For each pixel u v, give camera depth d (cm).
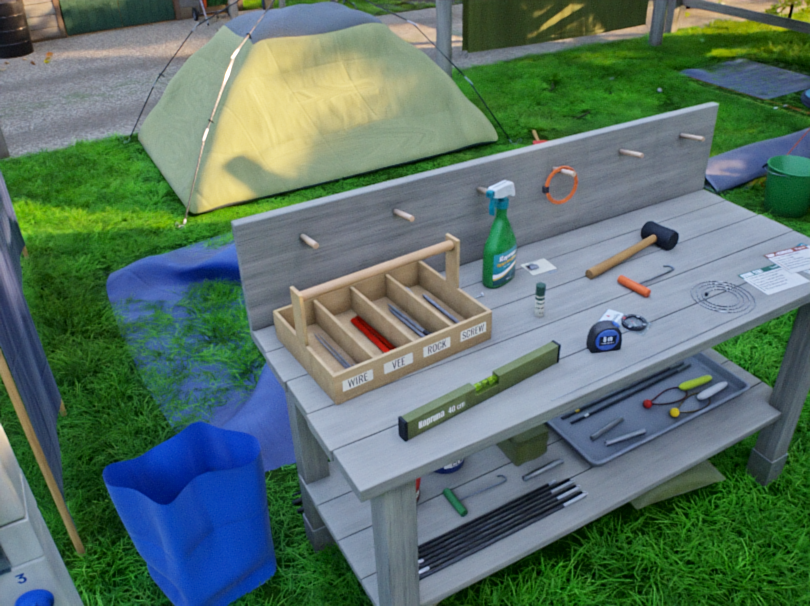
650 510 219.4
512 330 167.6
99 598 197.2
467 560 172.1
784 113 510.6
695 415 206.5
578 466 196.4
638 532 210.0
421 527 180.9
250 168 412.0
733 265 189.0
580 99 550.0
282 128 421.6
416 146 454.4
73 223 398.2
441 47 582.4
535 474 192.8
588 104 540.6
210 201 401.0
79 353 296.1
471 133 467.9
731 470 227.5
